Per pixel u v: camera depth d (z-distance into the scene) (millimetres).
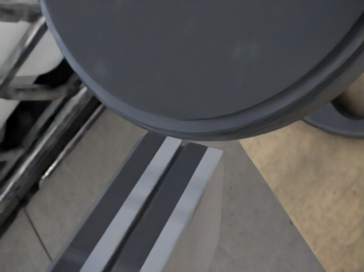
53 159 1623
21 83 1389
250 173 1366
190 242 137
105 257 122
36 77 1437
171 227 130
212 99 214
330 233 335
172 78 222
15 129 1577
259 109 207
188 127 220
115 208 133
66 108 1456
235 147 1383
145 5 228
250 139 358
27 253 1708
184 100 219
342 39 192
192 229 137
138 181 140
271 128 212
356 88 326
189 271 141
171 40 223
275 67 203
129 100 231
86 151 1594
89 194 1592
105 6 237
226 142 1394
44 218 1673
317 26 196
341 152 331
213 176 146
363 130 317
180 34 221
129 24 232
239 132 213
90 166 1589
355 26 191
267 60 204
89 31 241
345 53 193
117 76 234
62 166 1636
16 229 1728
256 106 208
